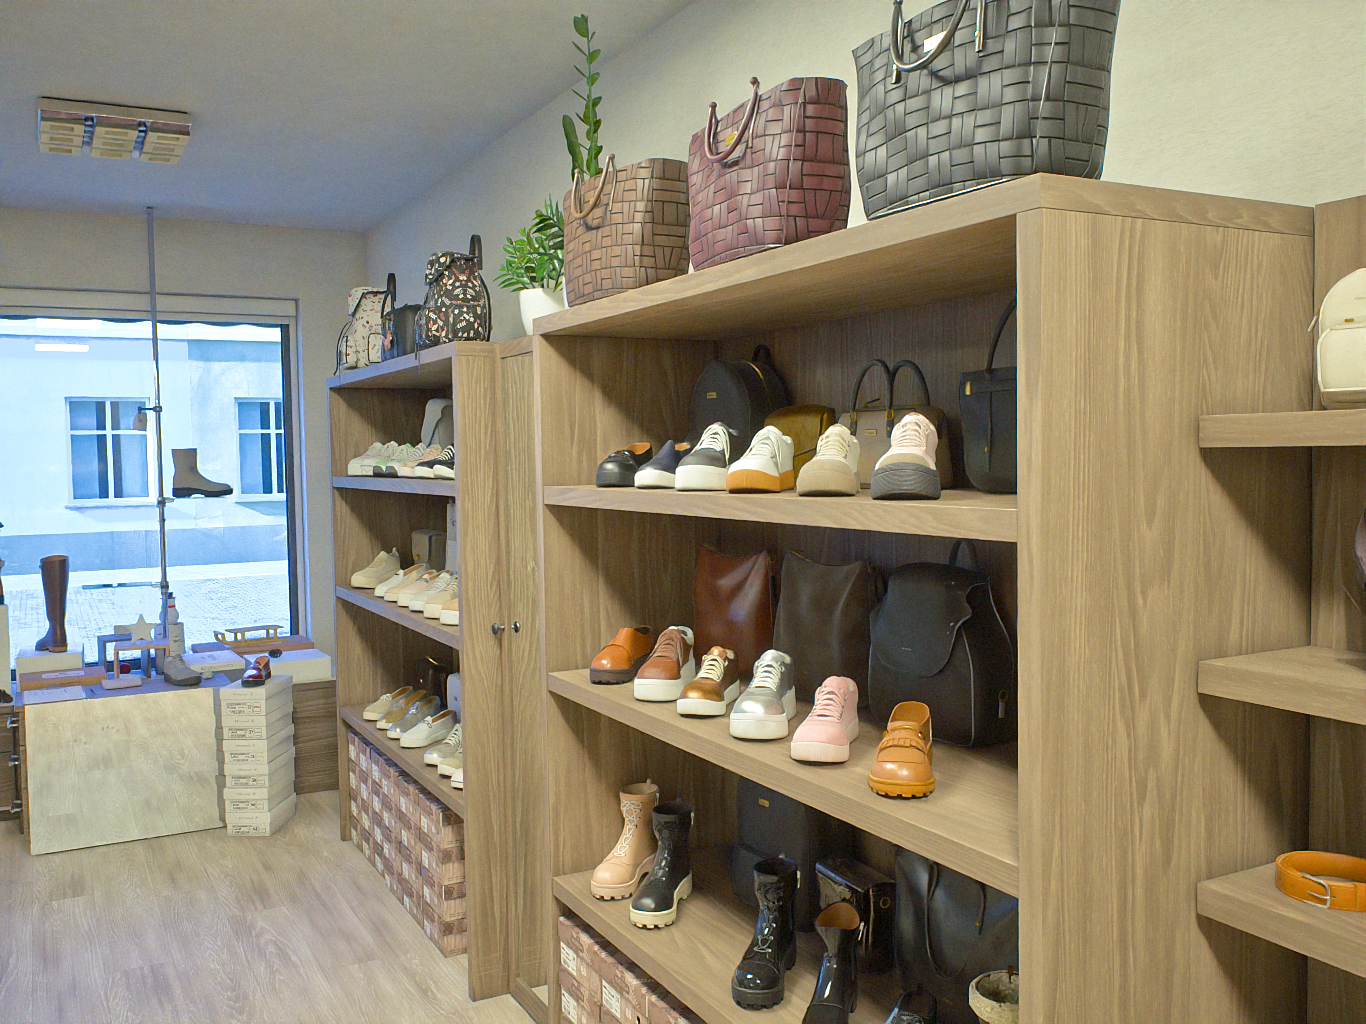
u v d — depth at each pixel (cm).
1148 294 149.2
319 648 623.8
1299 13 165.6
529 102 400.5
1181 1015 156.8
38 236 557.3
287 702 519.4
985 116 153.2
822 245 179.1
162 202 546.7
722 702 234.5
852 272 189.8
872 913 228.7
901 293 216.6
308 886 439.4
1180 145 183.4
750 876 257.4
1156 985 154.3
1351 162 159.9
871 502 171.5
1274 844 164.4
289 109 404.0
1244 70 173.3
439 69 364.7
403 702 452.4
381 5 312.2
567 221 271.8
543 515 282.4
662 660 253.9
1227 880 156.1
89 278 567.8
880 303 231.1
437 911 380.7
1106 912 149.6
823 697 207.7
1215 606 157.0
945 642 205.4
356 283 626.0
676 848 268.6
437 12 317.8
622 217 249.0
